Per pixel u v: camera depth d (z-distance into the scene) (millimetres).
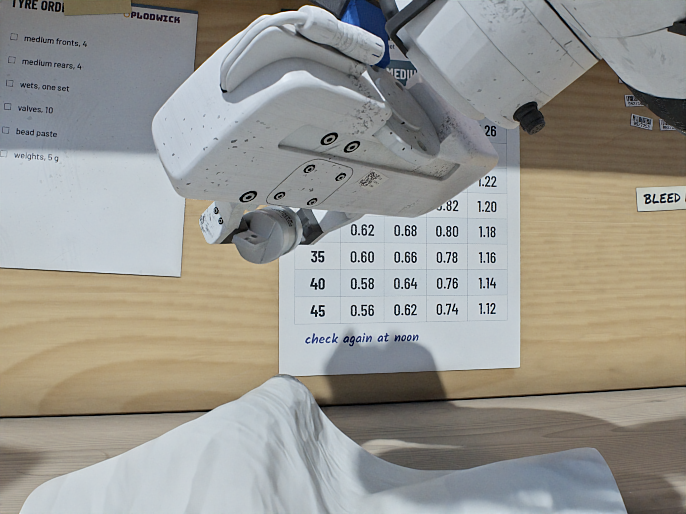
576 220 536
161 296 461
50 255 444
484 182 517
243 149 230
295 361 482
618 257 545
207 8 471
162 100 462
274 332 479
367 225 495
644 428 417
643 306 550
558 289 532
